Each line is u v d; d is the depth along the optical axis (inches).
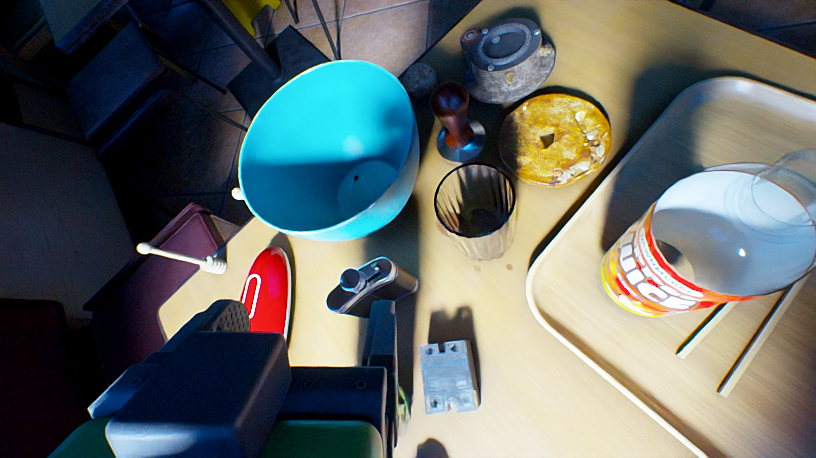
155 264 35.56
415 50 56.51
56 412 27.30
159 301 33.42
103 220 53.69
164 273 34.41
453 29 18.24
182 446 3.09
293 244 17.17
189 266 33.73
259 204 13.09
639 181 12.87
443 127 16.02
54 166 53.87
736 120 12.49
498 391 12.33
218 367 3.70
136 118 46.56
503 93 15.05
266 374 3.73
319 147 16.21
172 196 64.30
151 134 72.41
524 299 13.01
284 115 14.59
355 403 4.27
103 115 45.73
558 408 11.61
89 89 49.04
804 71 12.44
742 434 9.90
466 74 16.36
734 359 10.47
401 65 56.45
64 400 28.35
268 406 3.77
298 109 14.80
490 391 12.41
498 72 14.20
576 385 11.66
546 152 13.70
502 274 13.55
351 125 15.97
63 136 44.60
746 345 10.48
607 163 13.60
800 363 9.98
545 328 12.48
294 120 14.99
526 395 12.02
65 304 38.75
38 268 39.35
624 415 11.01
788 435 9.61
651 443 10.59
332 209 16.38
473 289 13.72
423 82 16.18
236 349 3.95
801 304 10.38
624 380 10.97
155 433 3.05
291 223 13.81
